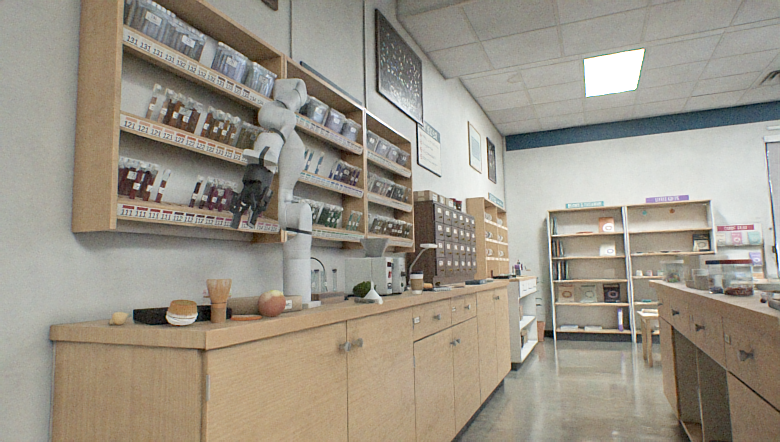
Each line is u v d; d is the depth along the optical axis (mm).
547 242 7269
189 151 1643
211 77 1580
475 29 3797
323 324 1433
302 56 2371
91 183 1251
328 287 2465
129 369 1098
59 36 1275
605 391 3999
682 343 2845
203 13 1610
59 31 1276
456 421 2694
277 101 1430
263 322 1179
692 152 6618
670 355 2978
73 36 1310
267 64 1964
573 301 6973
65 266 1252
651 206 6728
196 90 1690
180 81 1625
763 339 1254
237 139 1871
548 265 7236
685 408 2811
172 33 1502
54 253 1229
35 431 1163
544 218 7316
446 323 2639
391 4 3534
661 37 4000
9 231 1138
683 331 2465
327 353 1475
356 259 2276
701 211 6509
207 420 1016
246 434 1123
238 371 1111
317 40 2515
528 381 4410
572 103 6212
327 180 2224
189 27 1545
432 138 4213
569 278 7094
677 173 6668
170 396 1043
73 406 1161
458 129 5137
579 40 4016
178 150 1599
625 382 4289
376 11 3231
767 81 5660
